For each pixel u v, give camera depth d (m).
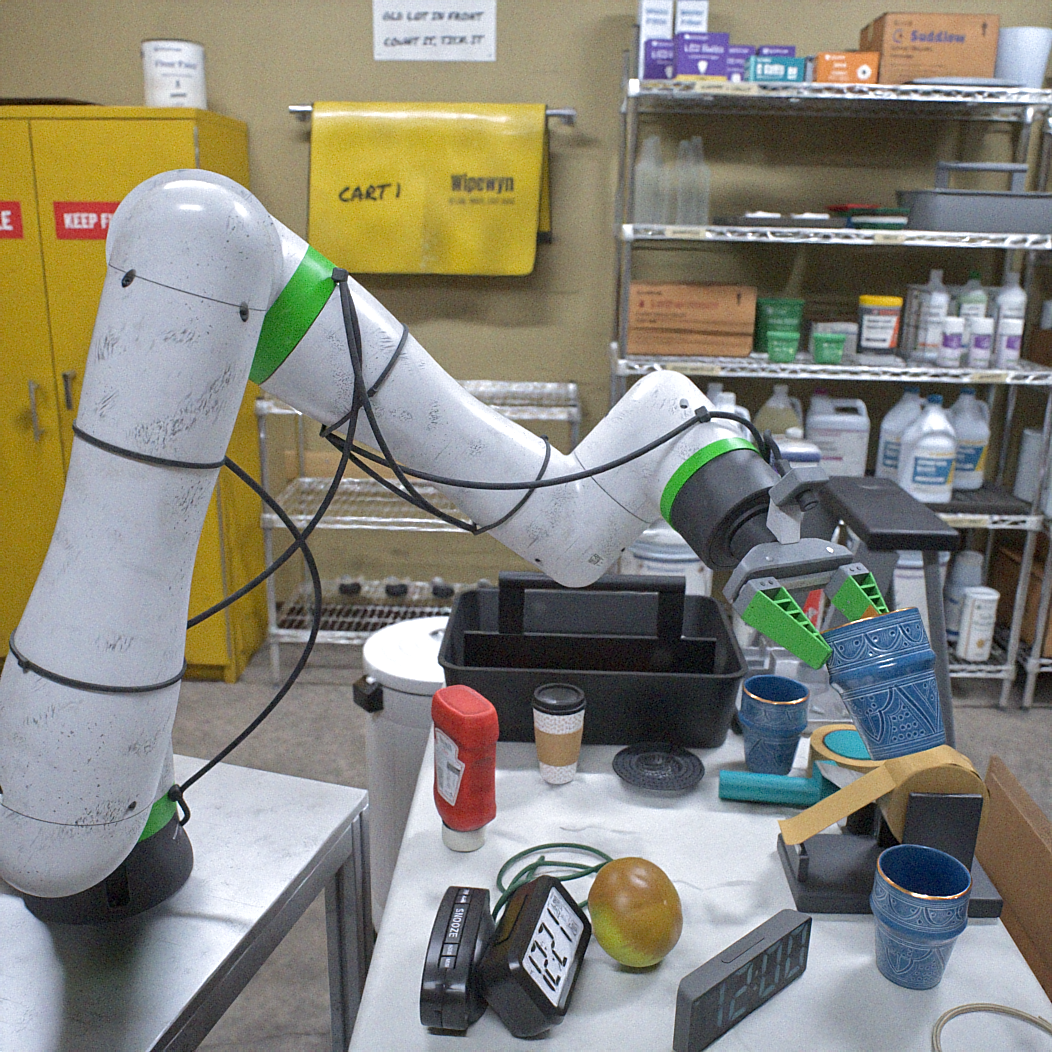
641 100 3.020
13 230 2.766
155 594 0.698
